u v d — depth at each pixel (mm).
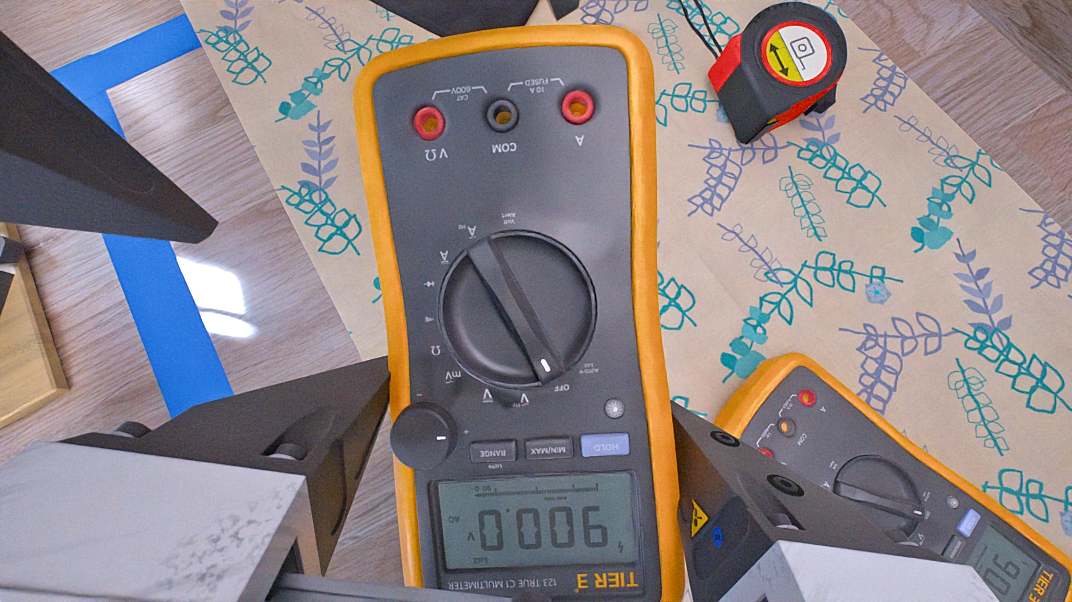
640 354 115
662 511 118
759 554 85
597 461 118
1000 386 263
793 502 97
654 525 118
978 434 256
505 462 120
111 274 289
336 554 244
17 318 272
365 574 242
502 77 112
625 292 114
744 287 281
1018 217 291
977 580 82
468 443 120
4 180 67
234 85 326
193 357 274
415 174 115
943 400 261
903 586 78
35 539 57
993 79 321
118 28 343
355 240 293
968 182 298
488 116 114
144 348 276
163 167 310
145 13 346
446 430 115
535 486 122
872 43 329
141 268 290
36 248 295
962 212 292
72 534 58
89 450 68
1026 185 298
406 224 116
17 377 262
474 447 118
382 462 257
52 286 288
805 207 295
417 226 116
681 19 337
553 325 119
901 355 268
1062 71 313
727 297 279
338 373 115
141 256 292
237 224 298
